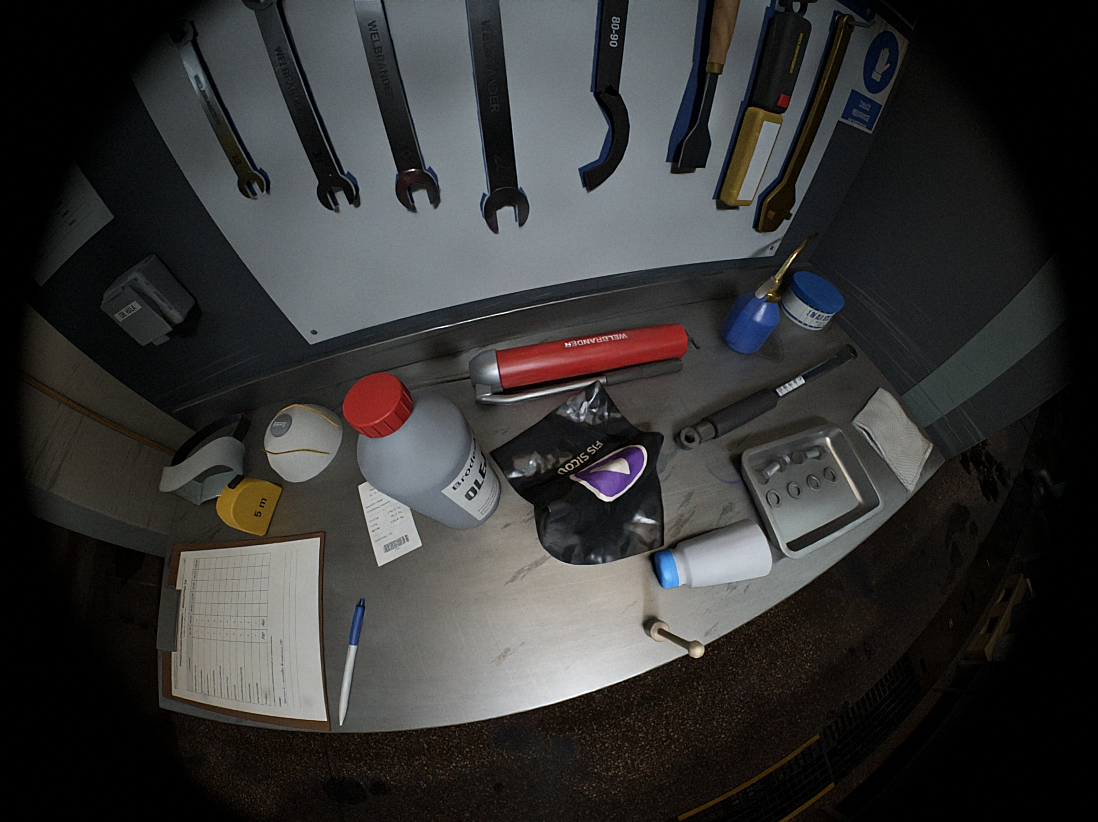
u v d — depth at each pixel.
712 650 0.855
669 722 0.730
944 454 0.323
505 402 0.372
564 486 0.280
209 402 0.368
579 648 0.249
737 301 0.422
